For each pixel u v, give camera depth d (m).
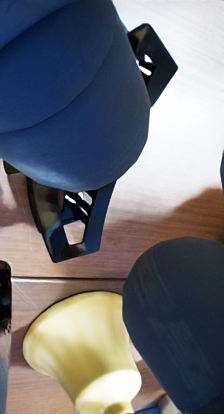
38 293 0.213
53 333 0.217
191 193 0.223
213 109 0.197
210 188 0.228
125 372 0.201
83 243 0.162
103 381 0.194
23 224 0.184
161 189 0.211
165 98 0.181
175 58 0.172
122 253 0.224
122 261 0.228
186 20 0.163
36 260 0.199
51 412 0.288
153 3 0.153
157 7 0.155
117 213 0.206
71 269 0.213
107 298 0.231
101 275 0.226
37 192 0.147
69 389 0.204
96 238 0.163
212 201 0.235
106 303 0.230
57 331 0.217
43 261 0.202
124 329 0.234
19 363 0.238
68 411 0.298
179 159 0.205
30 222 0.185
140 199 0.208
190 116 0.193
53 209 0.150
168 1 0.155
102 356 0.206
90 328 0.217
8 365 0.119
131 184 0.200
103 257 0.219
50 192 0.147
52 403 0.281
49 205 0.150
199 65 0.179
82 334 0.215
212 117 0.199
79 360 0.206
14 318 0.215
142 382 0.323
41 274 0.206
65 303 0.221
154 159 0.198
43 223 0.154
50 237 0.157
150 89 0.135
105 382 0.195
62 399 0.284
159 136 0.191
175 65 0.135
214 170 0.221
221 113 0.201
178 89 0.181
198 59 0.177
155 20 0.158
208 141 0.207
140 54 0.127
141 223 0.218
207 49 0.176
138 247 0.227
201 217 0.238
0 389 0.110
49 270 0.207
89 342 0.212
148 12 0.154
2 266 0.156
